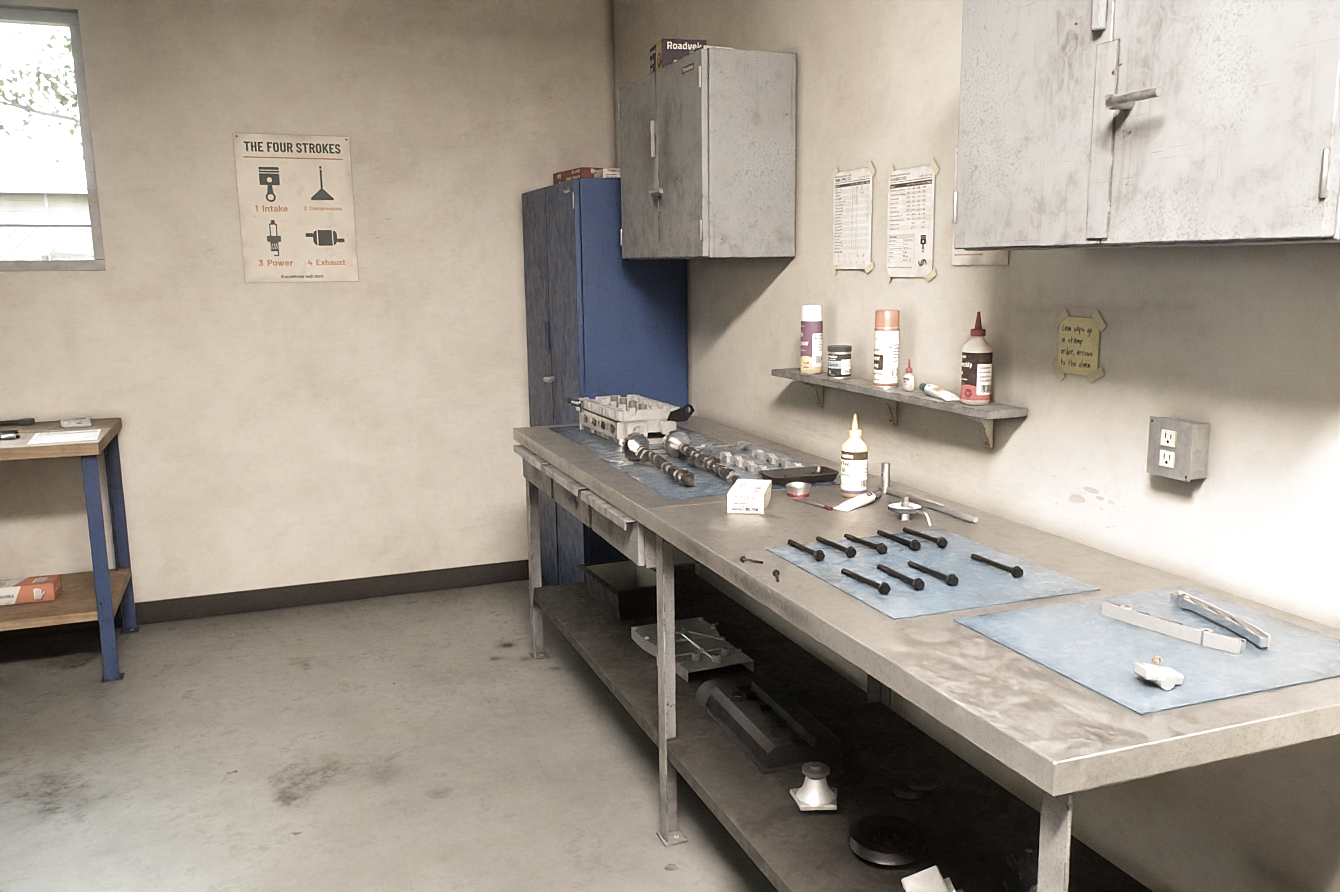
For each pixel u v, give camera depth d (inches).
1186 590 77.68
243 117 176.65
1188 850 83.03
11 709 148.65
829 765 105.54
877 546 88.09
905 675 63.42
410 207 188.08
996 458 101.24
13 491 173.37
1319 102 54.82
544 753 132.75
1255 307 73.92
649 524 104.93
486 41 188.28
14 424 168.92
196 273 177.76
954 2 102.32
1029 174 75.30
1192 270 78.62
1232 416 76.29
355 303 187.32
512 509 203.13
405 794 122.96
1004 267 98.19
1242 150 59.18
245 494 185.83
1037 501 96.26
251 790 124.49
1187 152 62.61
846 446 108.93
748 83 129.89
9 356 170.25
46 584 161.16
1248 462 75.33
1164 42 63.62
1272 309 72.71
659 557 107.35
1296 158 56.21
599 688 152.85
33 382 171.96
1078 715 56.91
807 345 127.17
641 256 152.07
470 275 193.56
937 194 106.95
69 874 107.93
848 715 117.09
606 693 151.04
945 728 112.40
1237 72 59.15
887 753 107.98
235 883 105.79
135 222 173.50
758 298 146.89
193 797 123.08
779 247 134.71
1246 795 77.61
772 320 143.36
